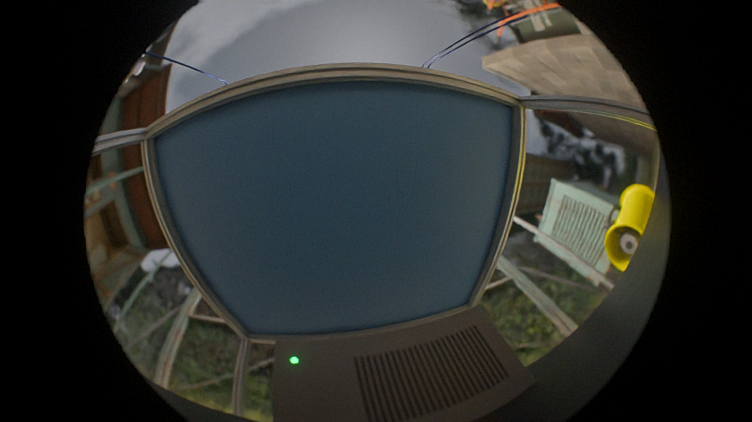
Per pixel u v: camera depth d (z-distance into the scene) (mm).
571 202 1145
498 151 578
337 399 158
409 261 710
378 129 477
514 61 879
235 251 539
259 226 523
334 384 184
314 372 201
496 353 206
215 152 389
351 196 548
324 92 400
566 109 298
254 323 727
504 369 170
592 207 902
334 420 120
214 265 541
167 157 328
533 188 2537
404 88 433
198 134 345
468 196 635
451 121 501
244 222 505
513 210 663
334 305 746
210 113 330
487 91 425
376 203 574
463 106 483
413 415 129
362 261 662
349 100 424
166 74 757
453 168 574
